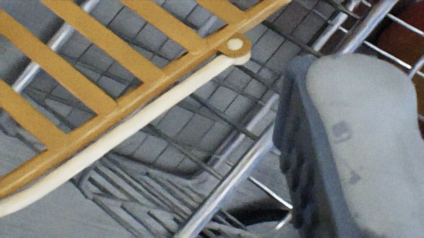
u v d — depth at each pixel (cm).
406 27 39.3
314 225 10.8
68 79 22.3
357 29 26.5
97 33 23.0
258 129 41.9
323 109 11.3
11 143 32.7
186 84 22.1
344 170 10.6
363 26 26.5
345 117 11.1
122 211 38.9
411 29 39.2
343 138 10.9
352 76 11.6
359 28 26.5
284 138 12.0
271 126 26.6
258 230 46.9
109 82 34.1
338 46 26.7
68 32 30.8
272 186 45.4
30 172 21.0
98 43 22.8
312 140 11.0
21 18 29.9
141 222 30.4
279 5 23.3
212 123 39.5
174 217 33.1
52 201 35.8
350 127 11.0
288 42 39.7
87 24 23.1
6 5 29.3
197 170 40.7
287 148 11.9
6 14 23.5
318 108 11.3
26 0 29.7
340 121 11.1
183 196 41.1
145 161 38.0
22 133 32.0
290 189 11.8
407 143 11.1
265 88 40.5
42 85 32.1
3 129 31.5
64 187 35.8
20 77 30.8
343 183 10.5
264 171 44.2
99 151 21.4
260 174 44.1
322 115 11.2
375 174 10.5
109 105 21.8
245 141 41.8
